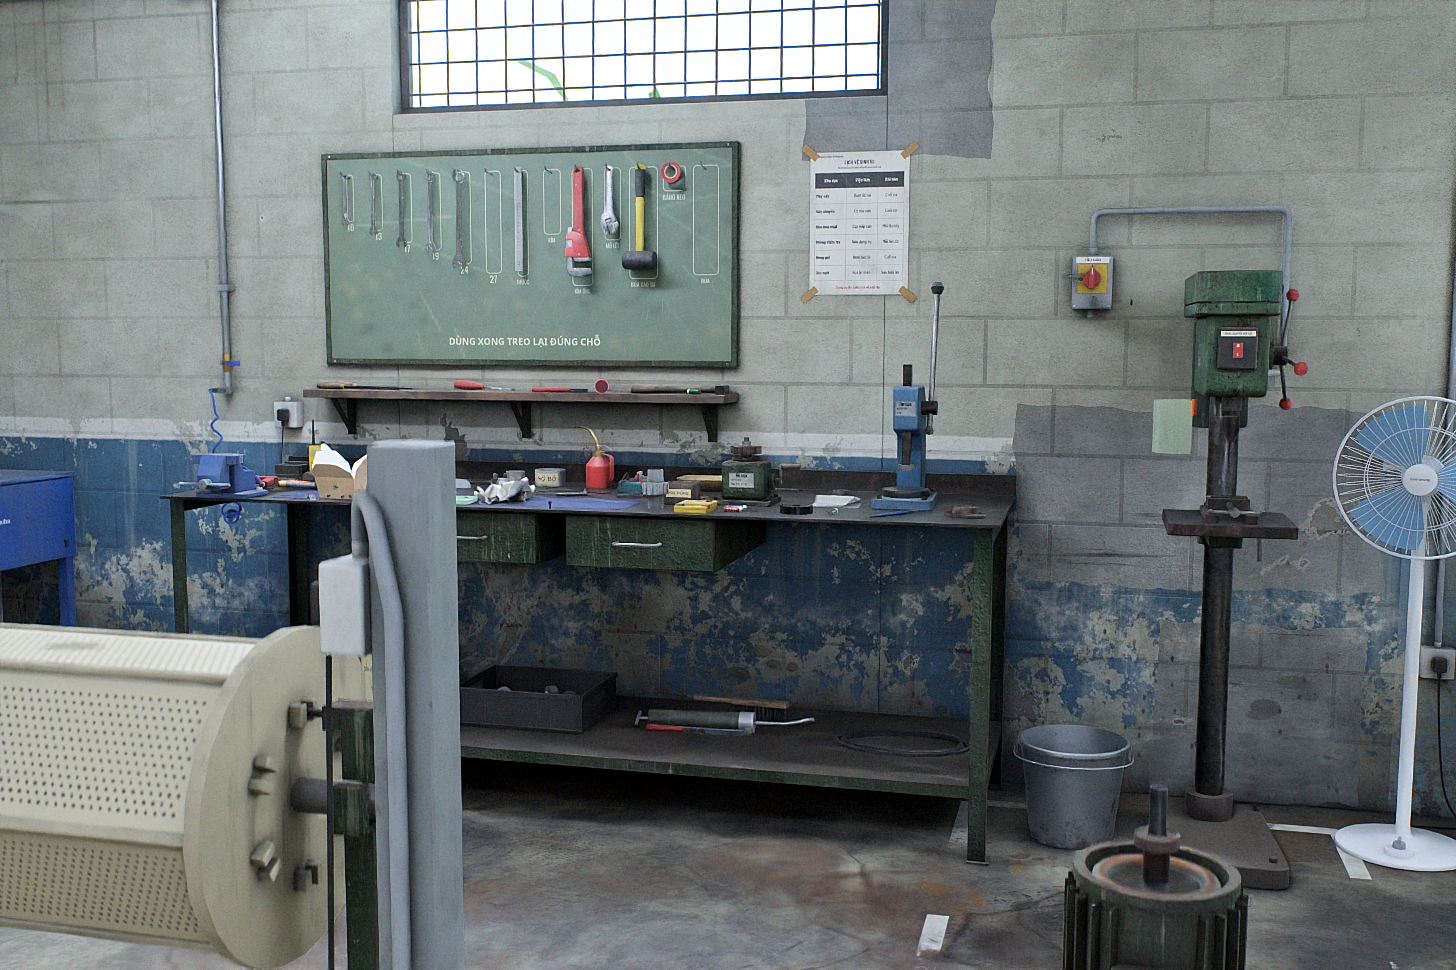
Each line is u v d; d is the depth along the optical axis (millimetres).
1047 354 4170
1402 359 3935
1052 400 4180
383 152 4604
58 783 1667
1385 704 4040
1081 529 4199
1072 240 4119
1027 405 4200
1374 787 4071
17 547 4702
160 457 4949
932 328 3990
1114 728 4236
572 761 3933
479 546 3933
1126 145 4055
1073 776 3728
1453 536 3950
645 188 4403
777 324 4360
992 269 4184
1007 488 4218
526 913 3350
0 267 5029
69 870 1686
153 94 4807
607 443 4537
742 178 4339
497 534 3916
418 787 1305
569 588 4621
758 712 4276
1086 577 4210
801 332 4344
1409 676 3722
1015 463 4226
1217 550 3777
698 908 3382
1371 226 3919
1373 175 3905
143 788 1640
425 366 4665
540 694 4124
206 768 1587
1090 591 4211
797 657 4455
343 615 1292
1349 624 4042
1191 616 4147
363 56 4604
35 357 5032
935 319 3989
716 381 4426
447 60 4610
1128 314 4102
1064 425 4179
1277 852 3607
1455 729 4002
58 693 1717
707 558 3773
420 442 1309
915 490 3903
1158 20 3999
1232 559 3790
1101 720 4243
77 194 4921
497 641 4704
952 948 3166
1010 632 4282
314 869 1790
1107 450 4157
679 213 4385
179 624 4196
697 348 4415
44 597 5129
